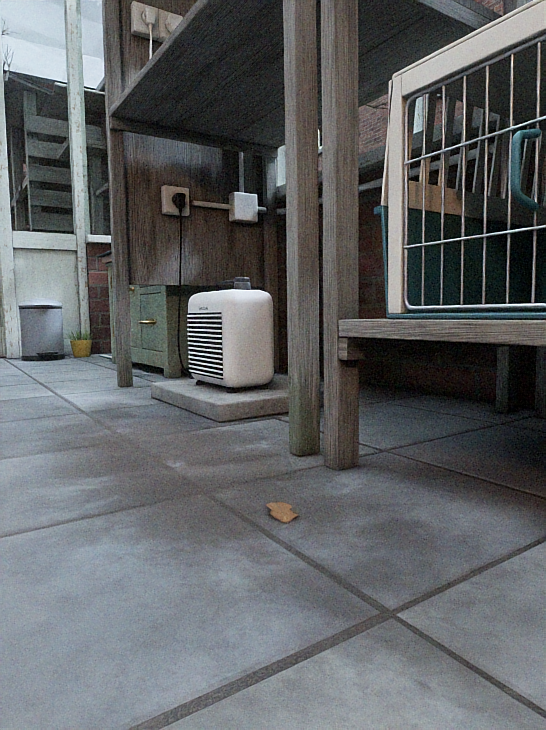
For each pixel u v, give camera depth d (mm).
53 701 274
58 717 263
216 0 879
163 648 318
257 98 1292
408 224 580
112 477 654
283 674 293
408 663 300
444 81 522
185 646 320
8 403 1237
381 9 913
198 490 601
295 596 375
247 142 1622
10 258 2523
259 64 1113
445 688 279
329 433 675
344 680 288
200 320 1153
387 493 585
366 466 689
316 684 285
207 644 321
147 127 1443
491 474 644
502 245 732
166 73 1147
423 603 363
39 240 2595
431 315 552
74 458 744
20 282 2577
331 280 651
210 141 1552
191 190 1585
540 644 315
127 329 1472
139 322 1754
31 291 2608
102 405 1187
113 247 1437
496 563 421
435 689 279
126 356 1476
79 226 2691
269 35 995
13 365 2225
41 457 757
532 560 421
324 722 258
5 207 2494
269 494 584
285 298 1795
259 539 471
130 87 1235
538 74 442
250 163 1692
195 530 490
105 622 346
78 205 2681
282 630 335
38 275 2620
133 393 1361
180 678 291
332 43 618
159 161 1522
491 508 535
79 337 2537
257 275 1738
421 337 534
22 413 1106
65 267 2690
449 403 1140
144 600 372
